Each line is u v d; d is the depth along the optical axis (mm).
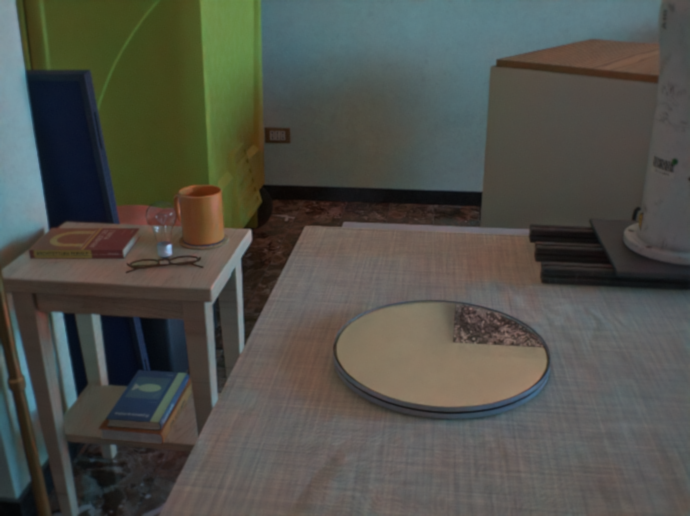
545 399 643
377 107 3286
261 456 572
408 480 545
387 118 3300
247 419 617
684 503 518
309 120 3344
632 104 1995
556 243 929
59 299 1322
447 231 1037
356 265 918
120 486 1621
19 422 1171
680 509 512
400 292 846
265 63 3269
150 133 2217
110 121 2217
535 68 2137
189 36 2094
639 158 2028
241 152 2642
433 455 572
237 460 567
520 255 947
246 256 2849
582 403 637
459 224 3174
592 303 818
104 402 1570
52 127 1506
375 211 3333
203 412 1369
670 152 832
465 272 898
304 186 3453
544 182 2229
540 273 875
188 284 1257
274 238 3026
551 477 547
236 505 520
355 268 910
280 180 3468
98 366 1612
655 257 862
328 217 3260
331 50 3215
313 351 722
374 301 824
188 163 2240
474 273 895
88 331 1578
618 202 2103
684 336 746
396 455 573
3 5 1358
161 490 1610
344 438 593
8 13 1376
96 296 1276
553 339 742
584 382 668
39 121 1502
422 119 3283
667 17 794
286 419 617
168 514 511
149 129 2213
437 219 3233
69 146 1525
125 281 1269
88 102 1467
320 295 839
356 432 600
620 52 2376
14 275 1293
